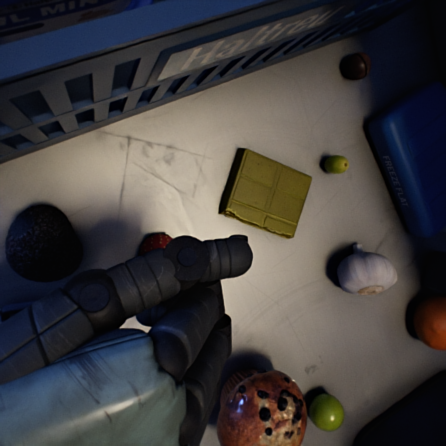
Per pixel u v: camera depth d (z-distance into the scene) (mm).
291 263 352
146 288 139
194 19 122
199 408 136
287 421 281
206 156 305
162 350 123
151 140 286
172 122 290
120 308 134
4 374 106
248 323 342
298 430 286
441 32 373
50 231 231
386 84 368
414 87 382
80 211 273
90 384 108
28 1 141
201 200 308
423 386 448
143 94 274
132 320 299
